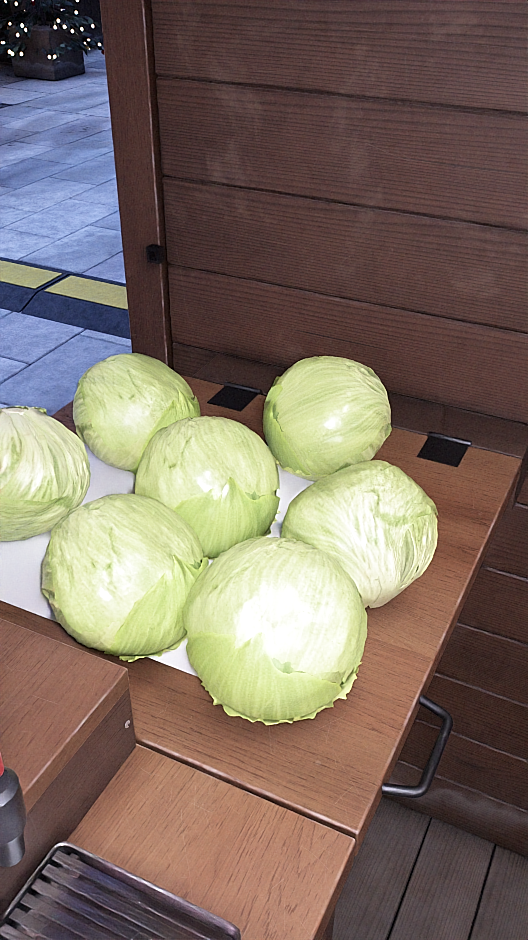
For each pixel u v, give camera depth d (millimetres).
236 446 928
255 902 648
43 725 657
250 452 933
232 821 703
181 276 1353
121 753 738
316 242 1221
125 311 3706
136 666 839
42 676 697
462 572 958
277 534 1010
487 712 1543
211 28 1133
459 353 1211
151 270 1361
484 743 1593
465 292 1162
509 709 1516
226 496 889
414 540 833
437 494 1080
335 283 1241
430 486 1094
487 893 1642
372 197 1152
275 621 721
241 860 675
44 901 625
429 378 1252
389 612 905
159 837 691
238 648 712
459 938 1572
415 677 831
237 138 1194
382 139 1107
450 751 1638
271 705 728
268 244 1257
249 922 636
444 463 1136
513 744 1555
